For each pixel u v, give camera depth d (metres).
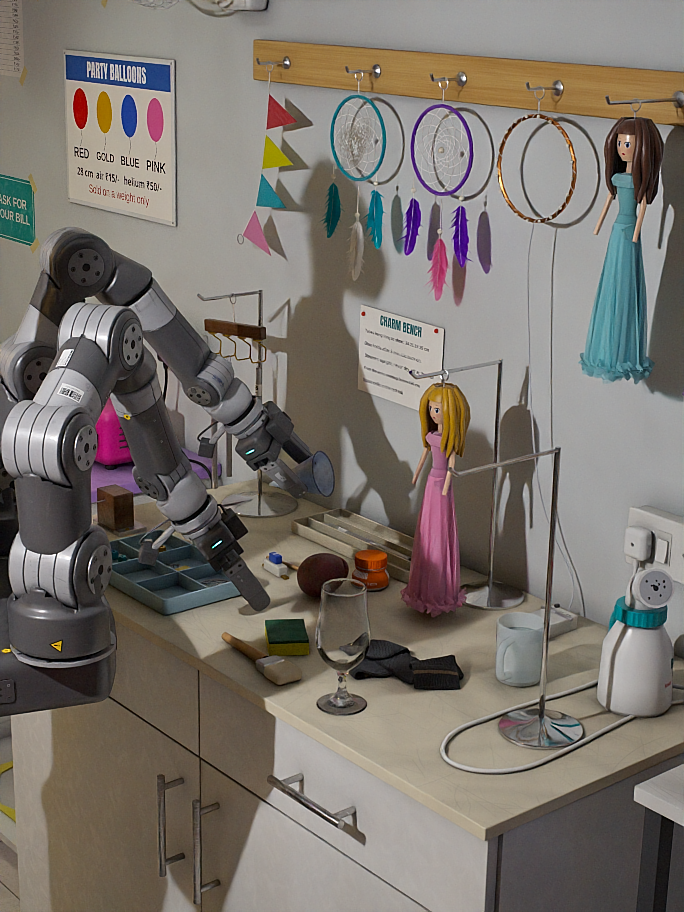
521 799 1.883
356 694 2.148
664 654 2.079
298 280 2.840
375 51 2.551
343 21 2.624
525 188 2.368
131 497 2.733
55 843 2.757
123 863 2.569
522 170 2.366
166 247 3.158
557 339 2.370
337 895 2.103
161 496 2.153
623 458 2.308
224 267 3.013
